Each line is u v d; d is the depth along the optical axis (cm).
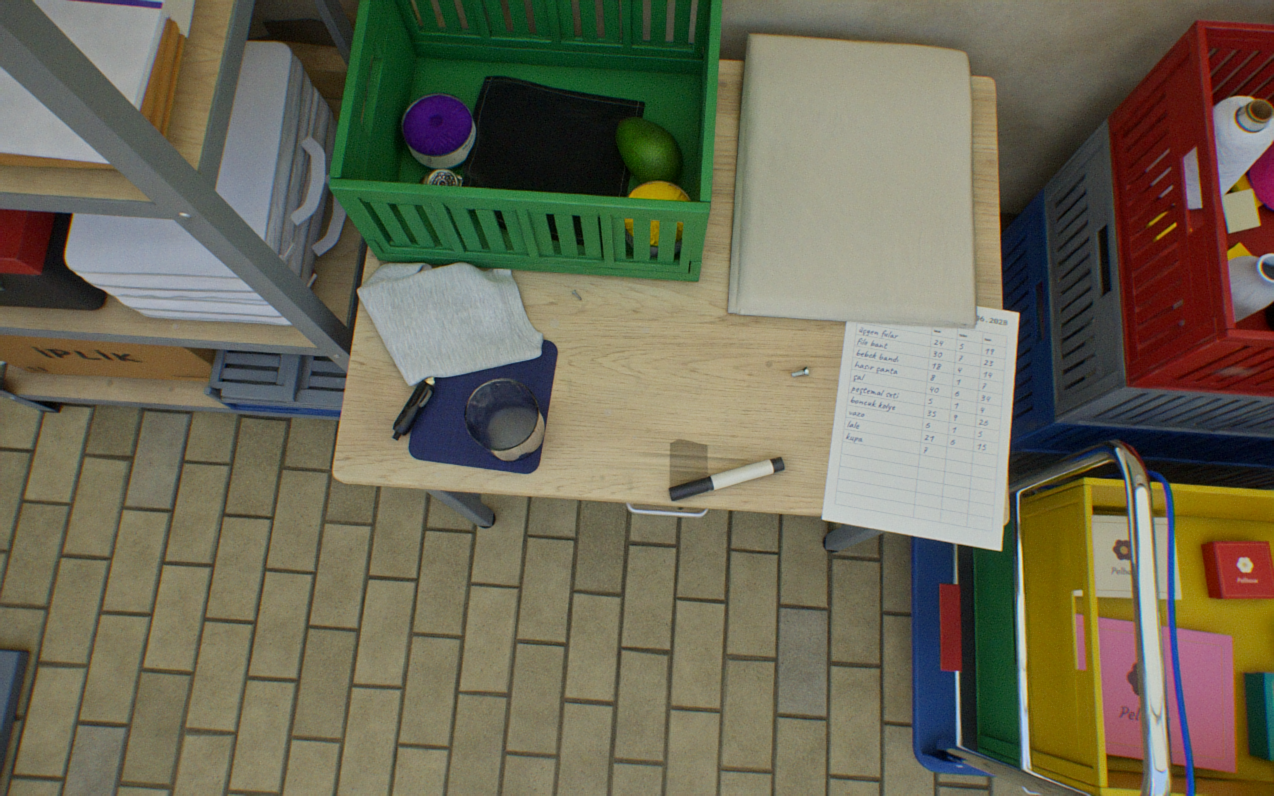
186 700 167.9
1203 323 102.7
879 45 119.6
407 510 176.8
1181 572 138.6
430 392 106.4
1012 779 120.7
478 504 159.1
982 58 129.1
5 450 179.4
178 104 85.1
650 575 174.2
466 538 175.5
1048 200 146.1
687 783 165.0
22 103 79.2
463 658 170.1
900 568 175.1
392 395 108.2
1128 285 119.7
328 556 174.4
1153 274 113.8
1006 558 146.5
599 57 115.5
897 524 105.0
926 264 111.0
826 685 169.5
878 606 173.2
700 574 174.3
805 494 105.7
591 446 106.9
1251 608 137.3
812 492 105.8
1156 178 115.2
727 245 113.5
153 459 178.8
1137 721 129.8
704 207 92.9
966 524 105.1
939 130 115.7
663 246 102.5
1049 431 143.0
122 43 80.8
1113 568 133.6
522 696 168.4
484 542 175.4
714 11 98.7
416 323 107.9
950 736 153.9
